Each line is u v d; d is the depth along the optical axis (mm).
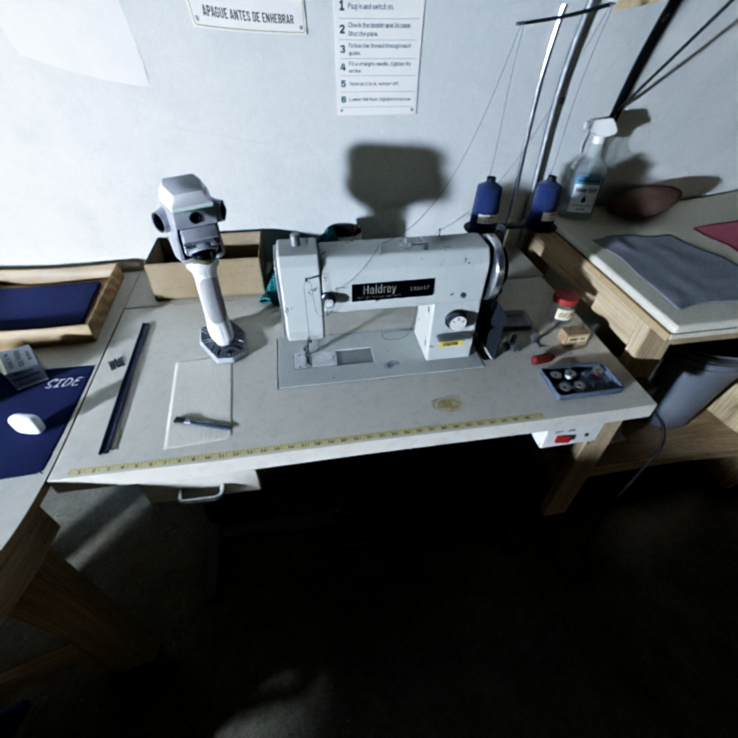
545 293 1223
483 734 1080
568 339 1026
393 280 832
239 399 891
